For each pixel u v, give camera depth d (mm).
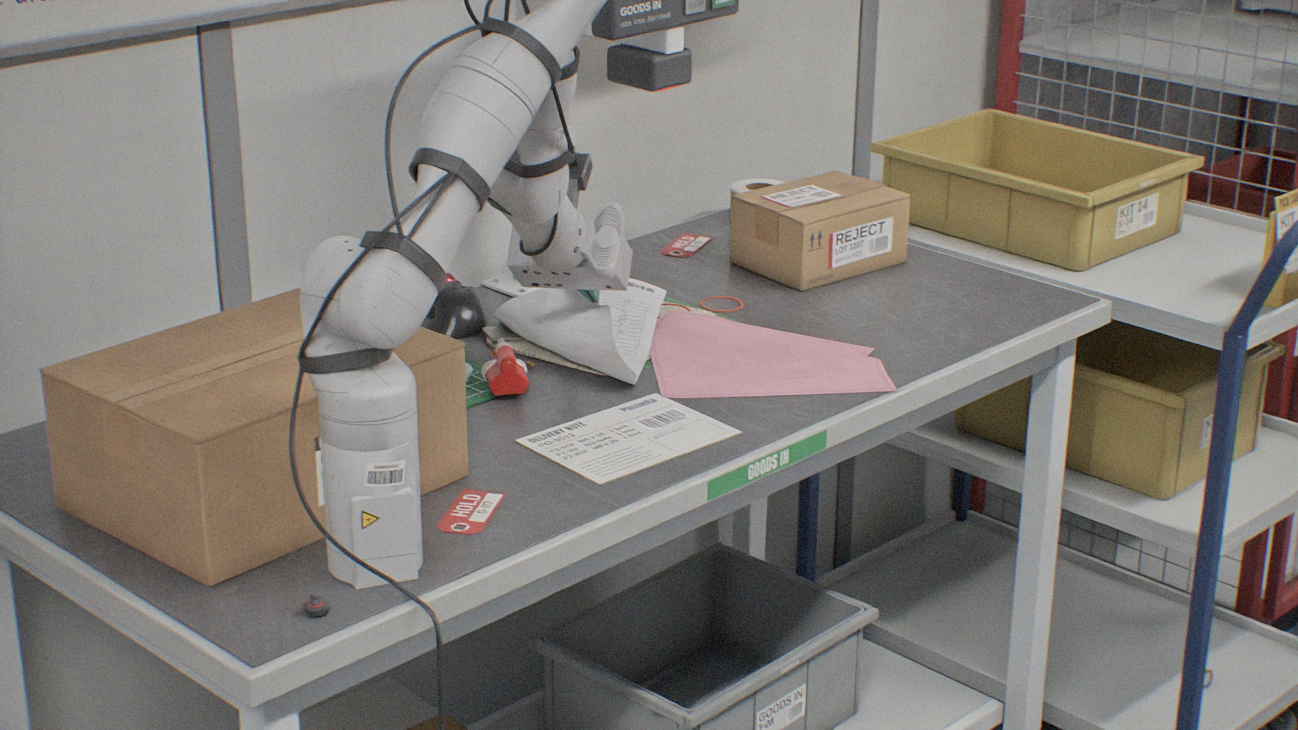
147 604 1888
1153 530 2817
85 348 2331
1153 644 3242
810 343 2513
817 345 2506
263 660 1788
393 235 1806
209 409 1922
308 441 1959
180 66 2319
